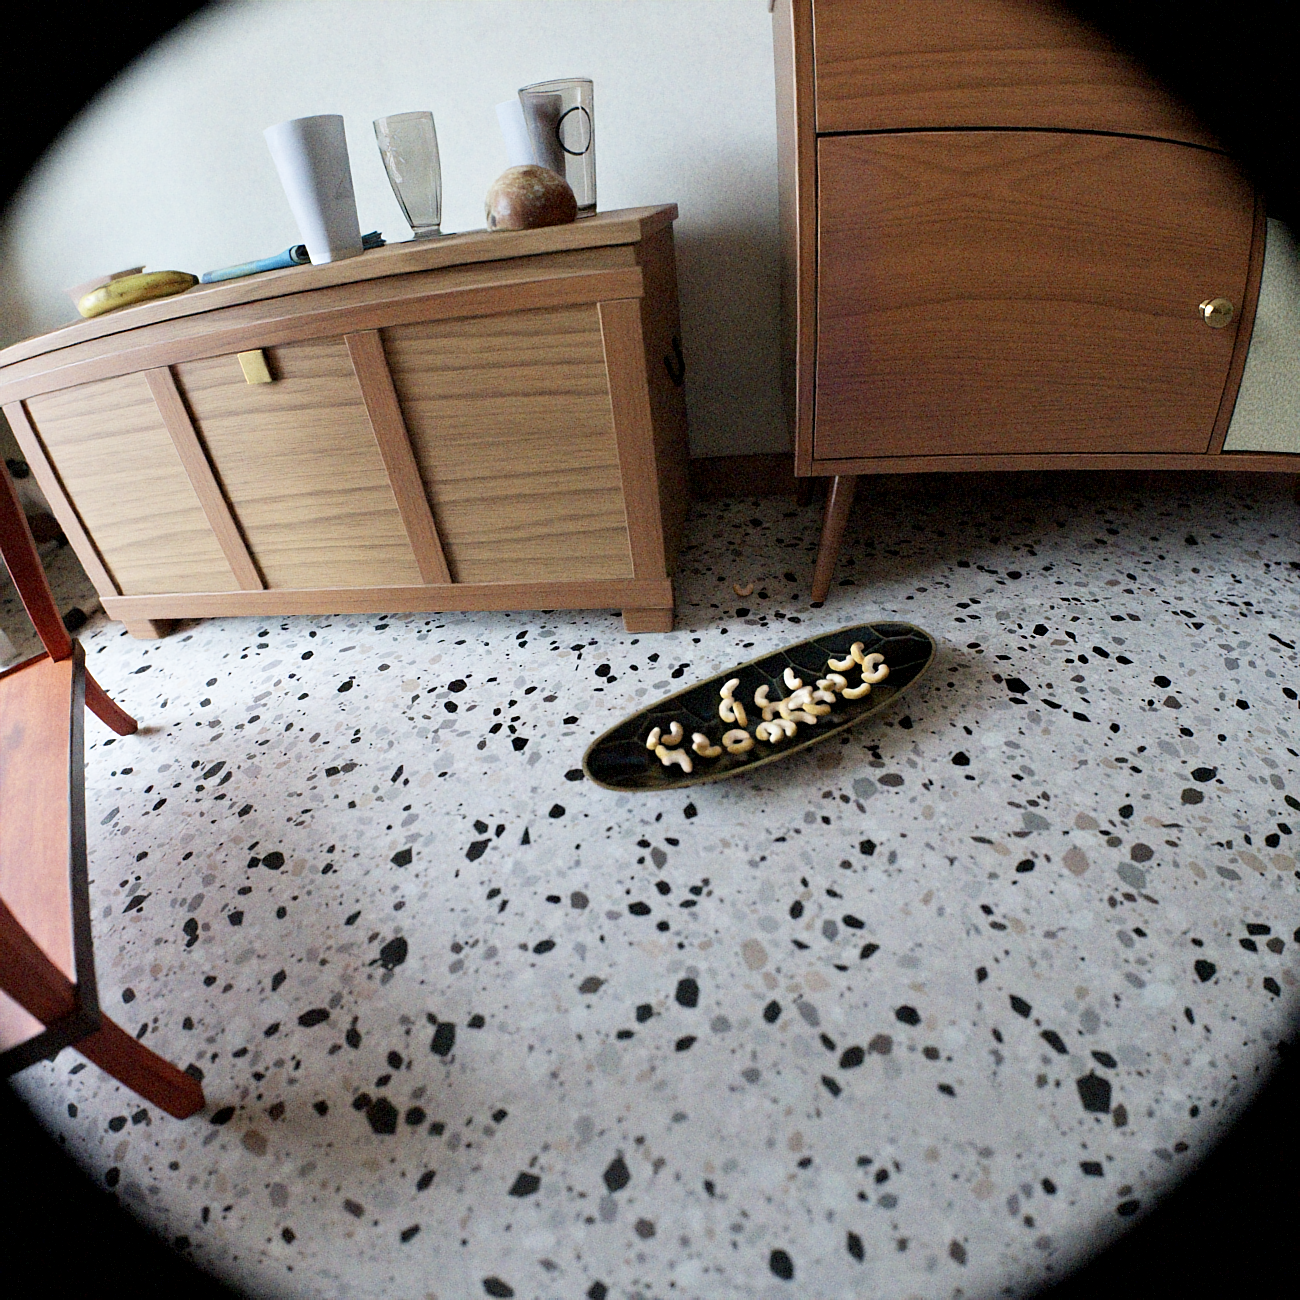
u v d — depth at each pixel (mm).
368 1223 392
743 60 864
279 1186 411
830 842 612
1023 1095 416
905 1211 371
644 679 839
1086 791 619
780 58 715
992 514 1098
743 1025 486
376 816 698
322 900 615
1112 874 543
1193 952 473
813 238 652
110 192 1049
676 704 748
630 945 550
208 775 776
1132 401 692
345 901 613
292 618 1067
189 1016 523
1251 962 453
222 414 799
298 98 947
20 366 785
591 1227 386
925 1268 342
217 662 983
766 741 718
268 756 794
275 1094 467
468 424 770
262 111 961
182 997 538
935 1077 436
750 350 1108
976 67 538
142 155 1008
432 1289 358
